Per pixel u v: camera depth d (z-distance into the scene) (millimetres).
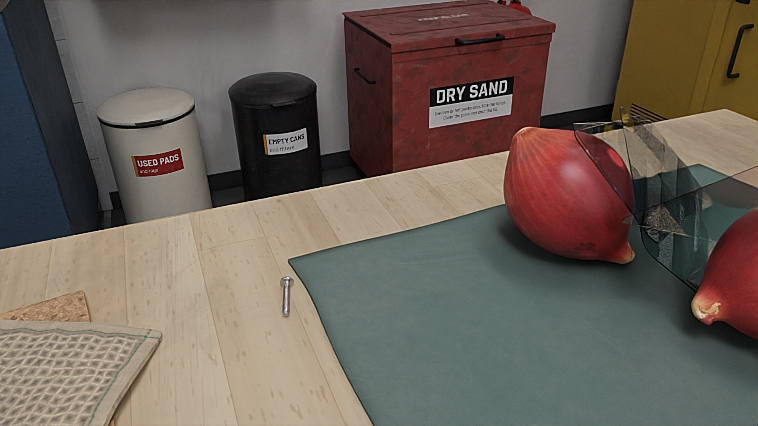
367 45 1903
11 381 271
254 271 354
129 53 1927
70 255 372
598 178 316
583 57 2606
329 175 2355
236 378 280
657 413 257
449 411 258
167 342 302
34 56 1439
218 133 2161
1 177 1340
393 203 421
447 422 253
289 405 266
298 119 1916
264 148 1933
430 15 1997
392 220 401
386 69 1790
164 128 1770
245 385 277
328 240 382
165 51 1964
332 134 2332
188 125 1839
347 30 2059
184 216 411
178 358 292
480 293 329
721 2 1962
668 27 2186
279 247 376
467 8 2082
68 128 1722
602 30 2576
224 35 2009
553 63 2562
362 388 270
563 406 261
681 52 2154
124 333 300
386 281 339
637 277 340
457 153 1977
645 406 260
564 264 352
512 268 349
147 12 1890
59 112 1626
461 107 1898
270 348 297
